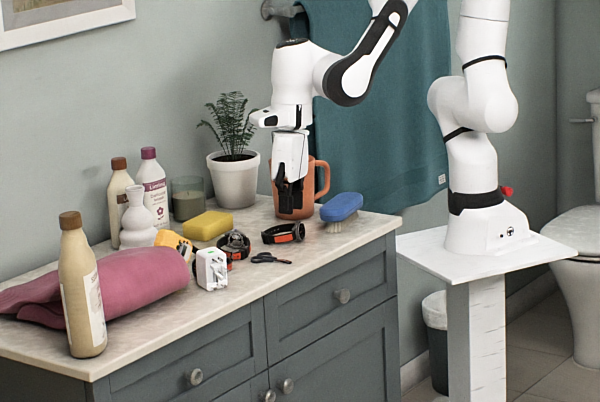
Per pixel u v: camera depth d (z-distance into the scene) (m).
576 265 4.157
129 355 2.490
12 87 2.866
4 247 2.903
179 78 3.281
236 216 3.246
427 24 3.946
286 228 3.082
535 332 4.679
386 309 3.195
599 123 4.584
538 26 4.715
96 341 2.465
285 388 2.864
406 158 3.961
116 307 2.594
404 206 3.972
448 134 3.174
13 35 2.827
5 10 2.806
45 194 2.980
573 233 4.246
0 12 2.793
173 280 2.703
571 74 4.835
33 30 2.870
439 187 4.115
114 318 2.656
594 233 4.233
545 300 4.958
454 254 3.202
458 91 3.126
